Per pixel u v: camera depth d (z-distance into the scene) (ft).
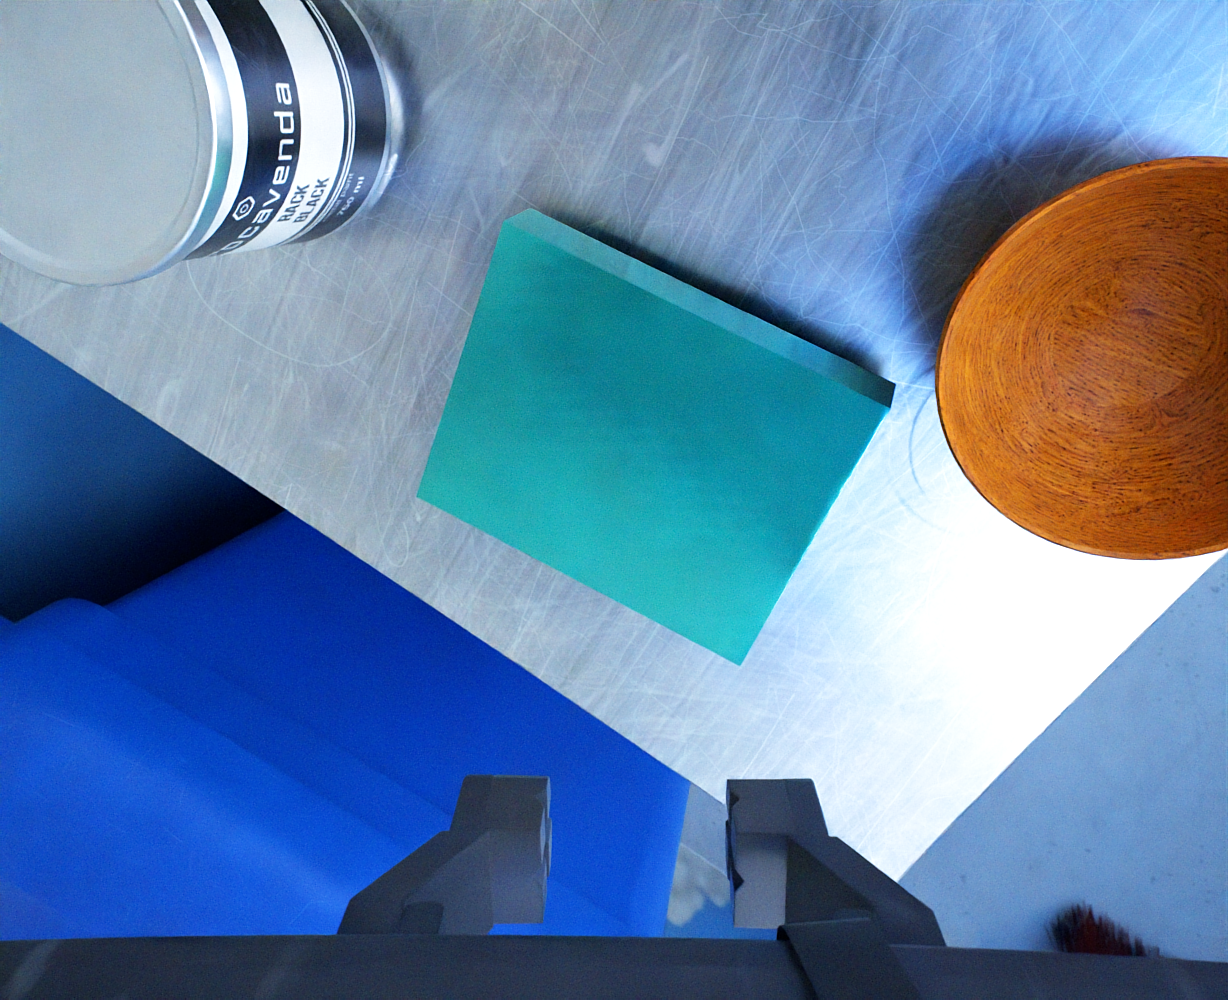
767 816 0.542
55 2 0.993
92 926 1.862
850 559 1.346
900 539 1.319
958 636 1.340
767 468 1.218
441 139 1.315
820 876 0.507
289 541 2.686
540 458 1.311
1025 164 1.144
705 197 1.247
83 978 0.410
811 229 1.226
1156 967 0.413
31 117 1.040
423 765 2.198
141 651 2.058
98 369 1.578
